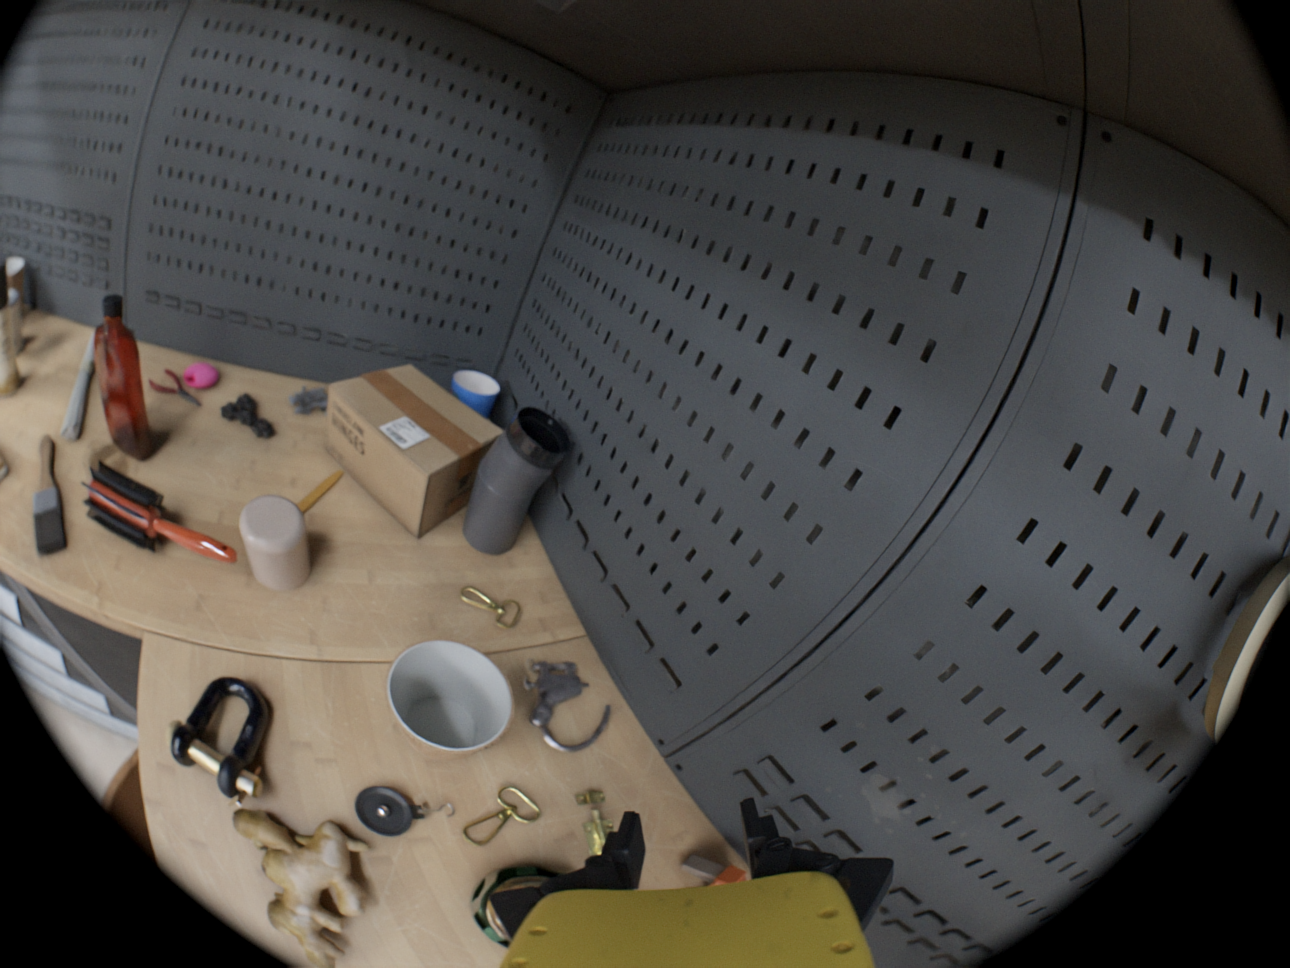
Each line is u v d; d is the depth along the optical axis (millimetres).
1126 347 107
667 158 476
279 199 444
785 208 325
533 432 514
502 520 471
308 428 500
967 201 199
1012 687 109
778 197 333
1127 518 88
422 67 475
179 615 151
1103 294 121
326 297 558
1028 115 154
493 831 158
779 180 334
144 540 158
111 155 187
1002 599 139
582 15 380
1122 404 106
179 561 194
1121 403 106
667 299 429
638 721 331
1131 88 66
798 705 217
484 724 244
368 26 435
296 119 404
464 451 488
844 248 276
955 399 197
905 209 238
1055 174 144
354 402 455
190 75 243
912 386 221
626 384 458
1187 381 67
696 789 247
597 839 180
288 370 563
